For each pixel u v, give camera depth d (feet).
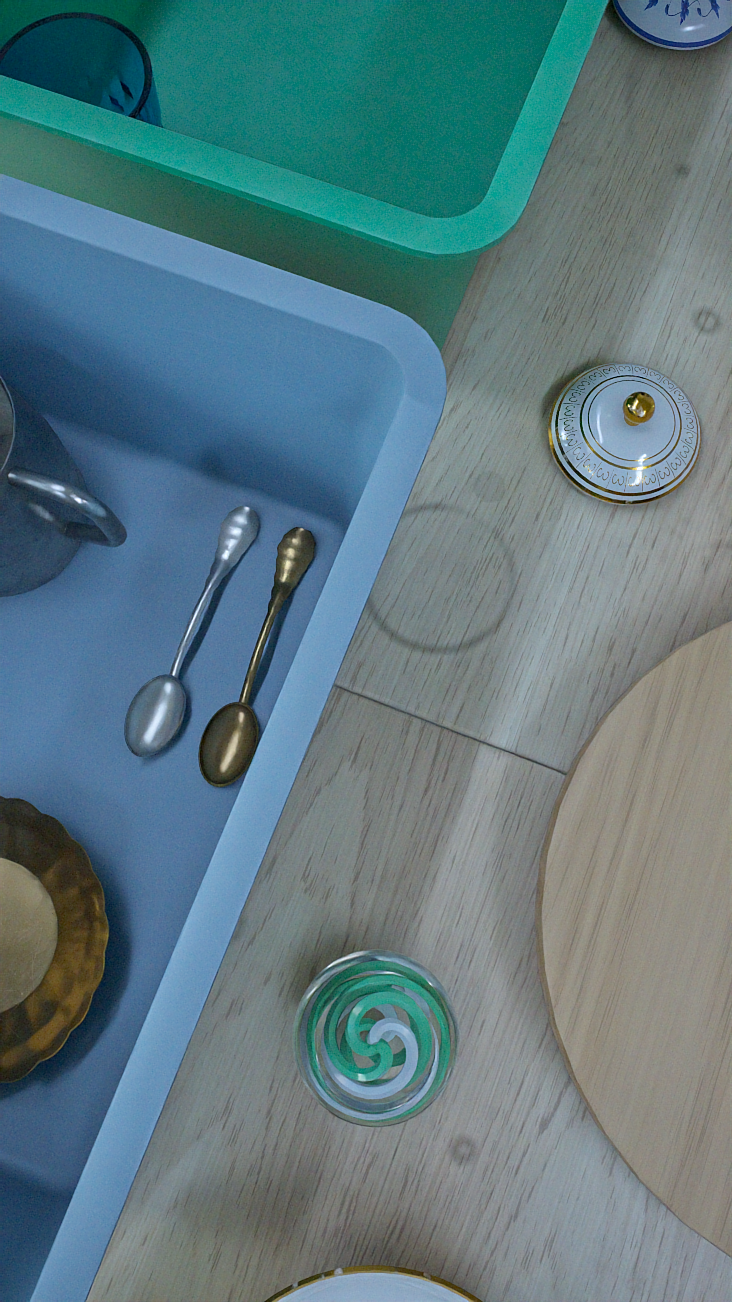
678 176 1.769
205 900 0.990
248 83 1.797
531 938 1.486
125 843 1.504
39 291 1.292
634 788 1.408
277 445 1.443
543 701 1.564
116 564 1.599
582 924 1.367
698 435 1.616
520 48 1.813
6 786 1.523
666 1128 1.311
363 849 1.515
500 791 1.534
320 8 1.833
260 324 1.174
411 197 1.745
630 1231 1.399
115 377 1.436
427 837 1.519
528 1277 1.387
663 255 1.735
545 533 1.624
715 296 1.717
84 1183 0.934
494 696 1.566
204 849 1.502
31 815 1.445
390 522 1.076
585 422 1.589
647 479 1.581
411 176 1.754
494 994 1.469
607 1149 1.423
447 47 1.814
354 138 1.771
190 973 0.975
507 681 1.571
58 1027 1.390
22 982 1.454
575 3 1.223
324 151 1.765
